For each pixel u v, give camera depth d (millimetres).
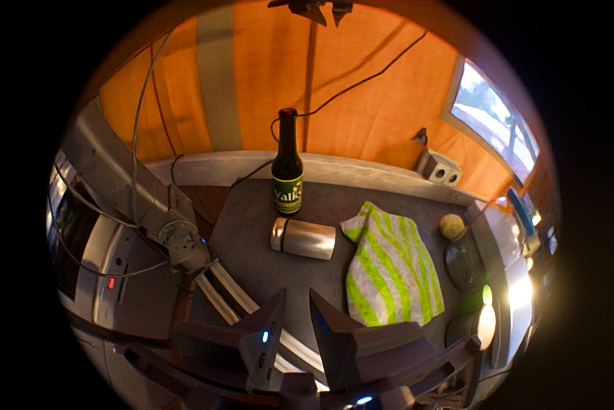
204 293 248
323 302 88
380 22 133
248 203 390
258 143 453
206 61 223
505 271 171
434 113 299
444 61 153
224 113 362
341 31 180
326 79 295
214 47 194
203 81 271
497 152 283
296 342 201
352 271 269
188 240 185
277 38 205
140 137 364
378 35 168
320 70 277
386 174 409
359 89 303
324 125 401
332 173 426
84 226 203
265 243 327
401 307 224
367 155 463
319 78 295
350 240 344
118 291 353
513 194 108
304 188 433
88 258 190
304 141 446
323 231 279
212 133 412
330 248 271
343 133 414
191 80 260
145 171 122
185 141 424
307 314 247
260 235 337
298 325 234
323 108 361
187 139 419
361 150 451
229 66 251
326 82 302
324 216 380
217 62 234
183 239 173
